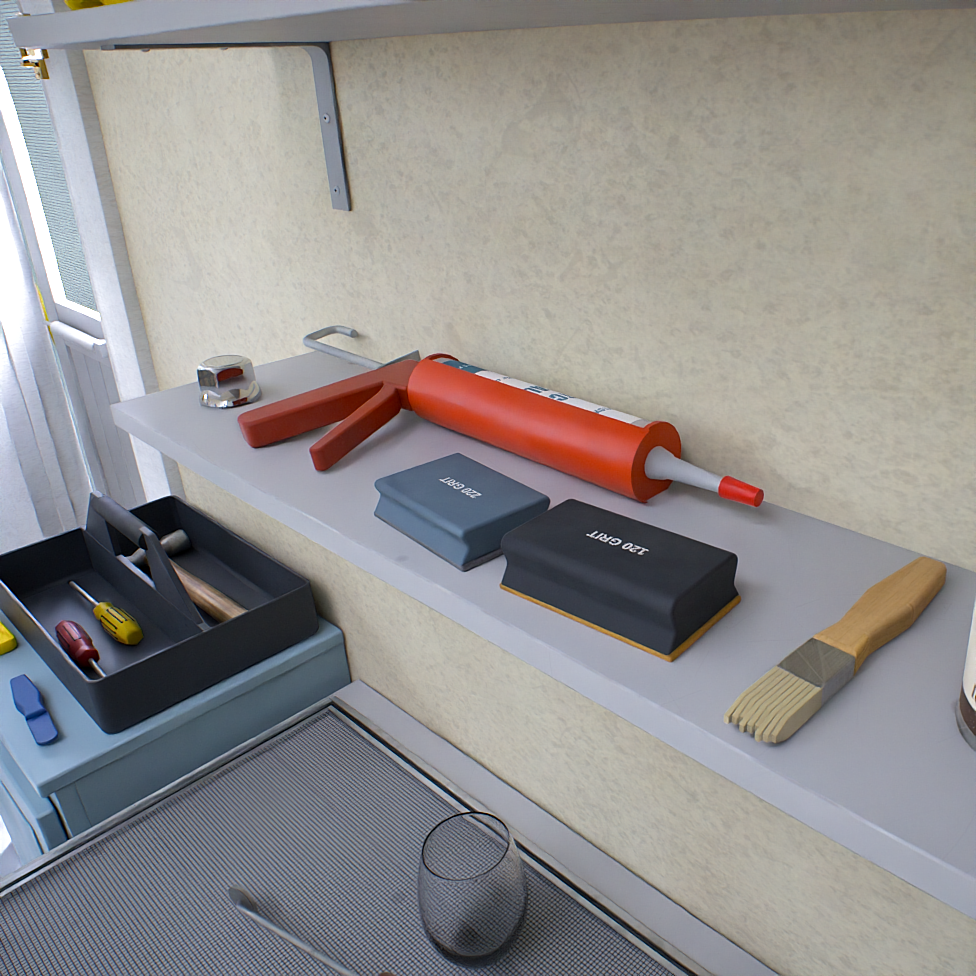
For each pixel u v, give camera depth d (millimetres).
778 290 511
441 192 680
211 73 850
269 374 814
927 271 450
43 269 1861
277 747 962
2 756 927
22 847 1046
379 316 793
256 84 802
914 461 490
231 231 924
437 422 672
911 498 499
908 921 610
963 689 366
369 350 822
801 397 525
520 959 730
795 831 655
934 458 482
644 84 525
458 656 903
